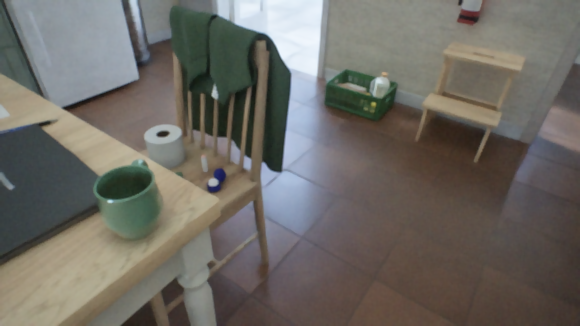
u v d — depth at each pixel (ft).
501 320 4.151
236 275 4.473
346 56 8.703
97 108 7.619
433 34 7.330
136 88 8.446
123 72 8.143
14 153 2.188
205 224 2.003
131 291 1.898
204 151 4.031
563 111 8.469
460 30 7.012
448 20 7.049
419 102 8.140
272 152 3.616
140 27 9.172
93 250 1.713
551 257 4.929
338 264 4.675
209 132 4.204
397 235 5.124
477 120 6.274
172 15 3.451
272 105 3.327
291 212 5.397
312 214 5.383
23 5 6.157
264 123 3.360
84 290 1.544
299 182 5.964
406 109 8.200
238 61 3.104
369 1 7.757
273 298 4.243
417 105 8.202
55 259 1.663
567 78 10.115
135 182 1.847
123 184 1.827
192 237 1.948
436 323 4.085
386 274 4.585
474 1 6.293
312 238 5.008
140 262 1.684
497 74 7.006
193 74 3.492
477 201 5.783
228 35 3.071
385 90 7.843
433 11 7.127
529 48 6.508
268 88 3.284
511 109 7.160
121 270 1.632
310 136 7.110
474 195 5.898
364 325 4.028
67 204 1.863
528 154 6.942
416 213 5.500
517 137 7.297
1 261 1.617
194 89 3.649
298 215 5.353
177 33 3.490
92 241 1.756
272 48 3.043
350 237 5.054
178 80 3.883
